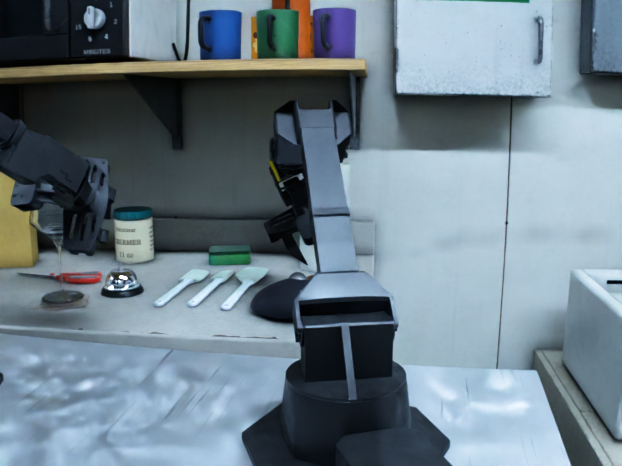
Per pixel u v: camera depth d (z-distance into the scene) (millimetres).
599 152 1557
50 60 1269
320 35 1192
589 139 1553
